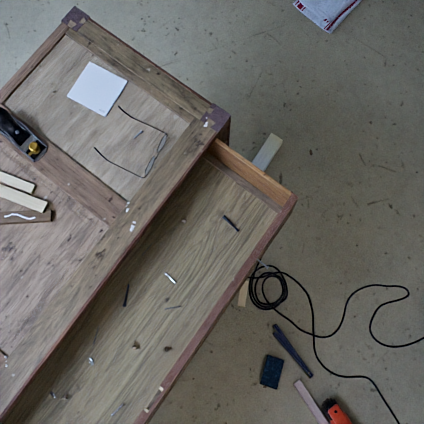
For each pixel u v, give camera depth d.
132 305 1.421
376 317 2.225
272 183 1.416
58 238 1.358
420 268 2.283
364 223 2.349
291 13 2.691
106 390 1.358
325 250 2.316
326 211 2.370
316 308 2.241
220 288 1.432
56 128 1.452
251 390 2.148
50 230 1.365
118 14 2.711
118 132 1.444
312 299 2.253
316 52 2.619
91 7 2.728
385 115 2.507
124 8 2.722
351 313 2.232
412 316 2.223
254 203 1.502
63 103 1.475
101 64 1.510
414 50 2.611
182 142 1.422
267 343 2.202
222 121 1.438
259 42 2.643
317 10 2.687
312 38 2.644
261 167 2.395
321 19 2.666
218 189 1.516
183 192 1.514
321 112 2.519
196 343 1.292
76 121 1.457
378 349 2.185
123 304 1.413
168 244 1.470
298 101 2.539
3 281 1.327
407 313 2.227
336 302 2.247
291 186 2.409
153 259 1.458
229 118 1.446
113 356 1.383
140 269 1.450
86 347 1.390
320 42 2.636
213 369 2.175
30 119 1.462
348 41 2.634
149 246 1.465
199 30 2.672
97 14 2.714
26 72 1.498
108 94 1.474
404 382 2.144
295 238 2.335
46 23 2.704
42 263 1.339
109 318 1.412
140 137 1.438
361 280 2.273
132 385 1.361
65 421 1.337
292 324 2.223
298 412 2.119
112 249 1.337
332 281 2.274
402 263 2.292
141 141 1.435
